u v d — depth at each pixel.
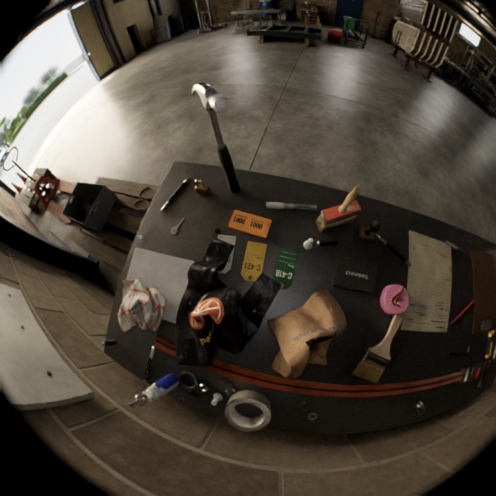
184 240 0.494
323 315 0.375
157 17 4.043
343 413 0.301
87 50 2.586
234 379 0.355
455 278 0.413
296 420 0.303
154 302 0.410
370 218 0.504
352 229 0.493
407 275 0.435
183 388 0.339
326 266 0.458
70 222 1.486
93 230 1.332
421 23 1.609
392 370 0.336
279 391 0.341
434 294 0.403
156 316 0.399
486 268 0.404
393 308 0.381
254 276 0.453
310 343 0.302
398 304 0.383
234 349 0.357
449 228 0.482
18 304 0.198
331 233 0.491
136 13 3.220
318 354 0.340
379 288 0.428
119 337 0.382
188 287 0.441
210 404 0.324
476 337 0.313
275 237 0.491
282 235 0.493
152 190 1.486
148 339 0.388
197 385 0.335
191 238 0.496
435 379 0.289
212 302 0.361
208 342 0.349
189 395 0.332
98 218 1.288
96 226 1.275
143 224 0.517
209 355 0.350
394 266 0.447
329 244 0.467
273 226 0.503
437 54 2.177
